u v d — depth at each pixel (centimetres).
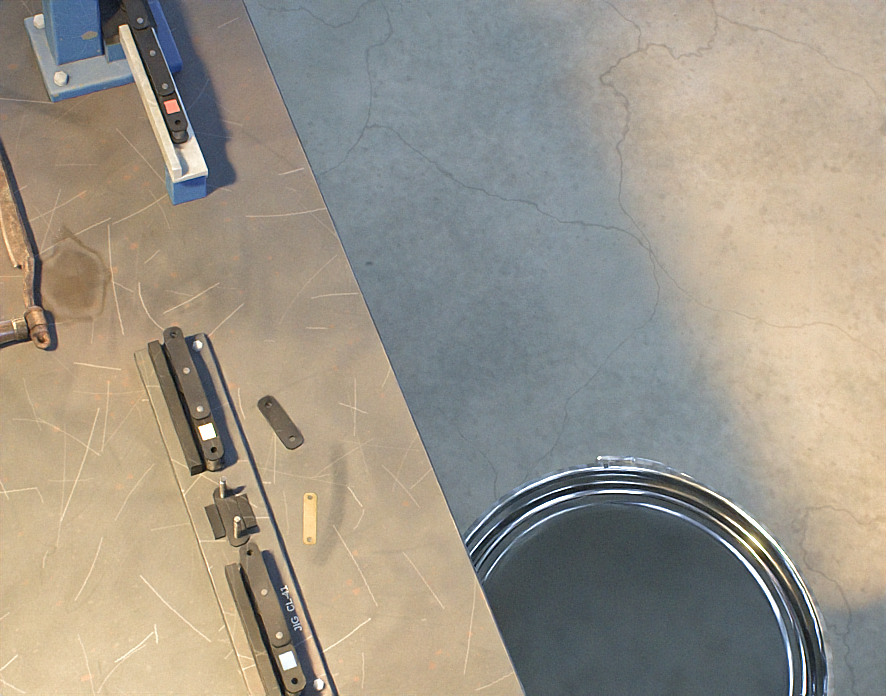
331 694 190.7
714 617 223.0
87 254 213.9
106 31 223.1
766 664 220.7
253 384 207.9
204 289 213.2
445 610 197.2
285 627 191.1
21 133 220.9
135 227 216.3
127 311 210.9
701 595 224.2
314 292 214.4
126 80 225.2
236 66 228.6
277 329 211.6
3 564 195.2
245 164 221.9
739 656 220.9
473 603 197.8
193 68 227.9
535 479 229.3
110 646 191.9
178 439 202.9
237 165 221.7
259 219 218.4
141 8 222.1
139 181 219.3
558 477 230.1
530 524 227.0
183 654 192.2
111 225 216.1
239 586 193.8
